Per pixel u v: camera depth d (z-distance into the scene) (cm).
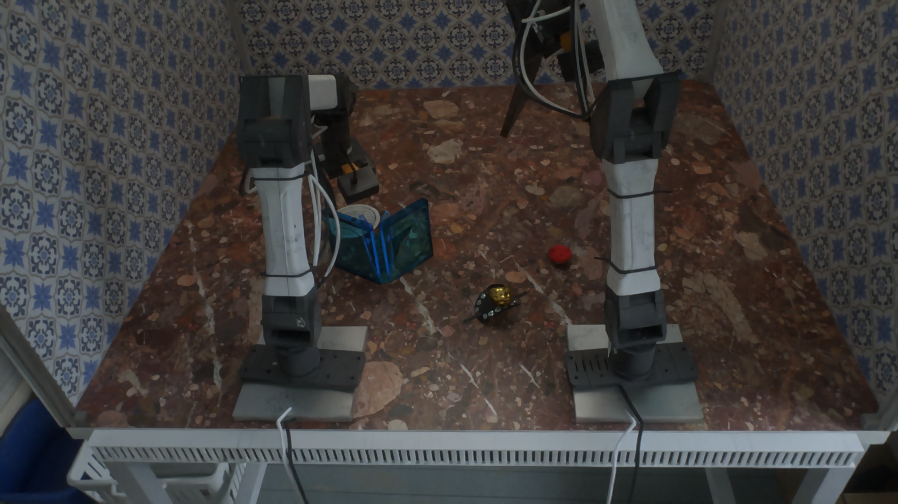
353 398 105.3
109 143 120.1
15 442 200.0
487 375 109.3
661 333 100.3
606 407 101.0
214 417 106.2
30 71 100.1
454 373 110.0
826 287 116.4
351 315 121.5
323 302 124.5
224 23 170.8
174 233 143.2
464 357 112.4
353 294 125.6
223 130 169.3
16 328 93.7
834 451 95.6
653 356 102.8
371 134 169.2
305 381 107.0
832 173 113.6
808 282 120.7
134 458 106.4
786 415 100.1
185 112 149.1
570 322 117.0
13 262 96.1
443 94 182.9
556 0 102.7
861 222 104.6
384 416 104.4
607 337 111.5
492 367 110.5
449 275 127.9
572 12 95.4
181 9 147.9
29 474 203.3
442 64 181.3
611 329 99.5
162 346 118.5
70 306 108.6
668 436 99.0
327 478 198.0
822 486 109.0
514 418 102.7
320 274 130.4
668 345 108.1
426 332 117.2
